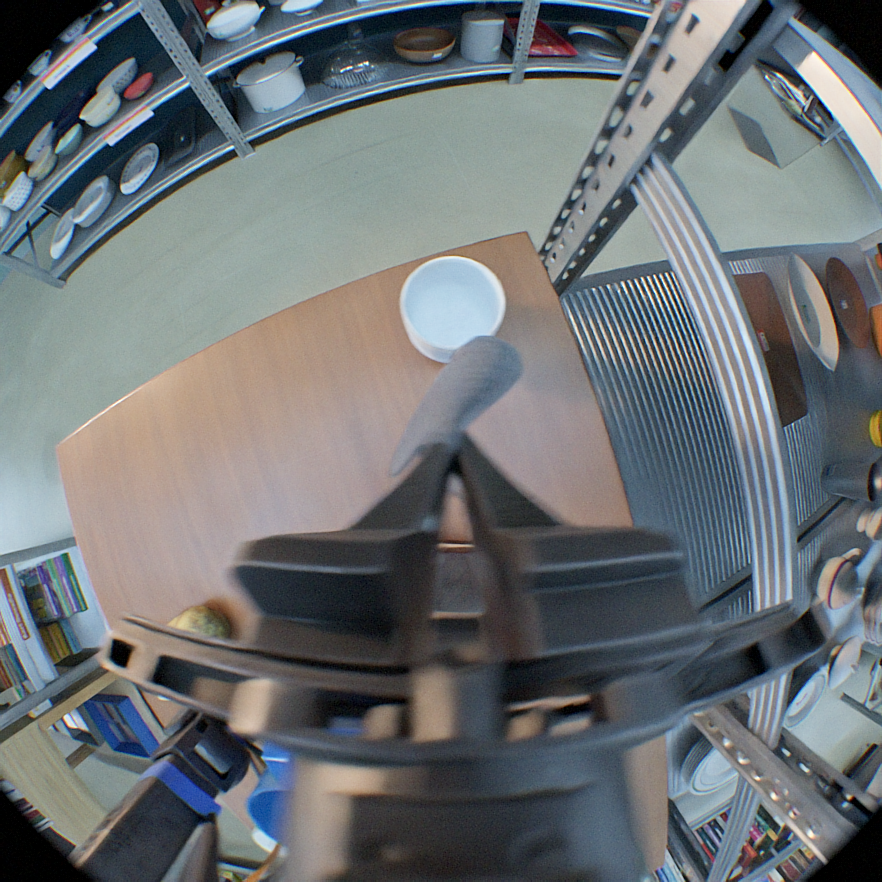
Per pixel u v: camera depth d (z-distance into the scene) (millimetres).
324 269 1057
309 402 308
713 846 612
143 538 305
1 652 489
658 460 484
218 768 182
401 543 60
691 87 103
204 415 307
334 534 61
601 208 243
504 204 1067
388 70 944
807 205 1096
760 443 185
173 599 305
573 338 312
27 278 1028
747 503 210
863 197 1117
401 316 310
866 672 1097
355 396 309
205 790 153
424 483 91
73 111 439
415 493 87
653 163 175
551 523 74
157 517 305
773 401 171
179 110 894
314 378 309
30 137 427
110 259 1042
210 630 270
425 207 1063
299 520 308
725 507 488
